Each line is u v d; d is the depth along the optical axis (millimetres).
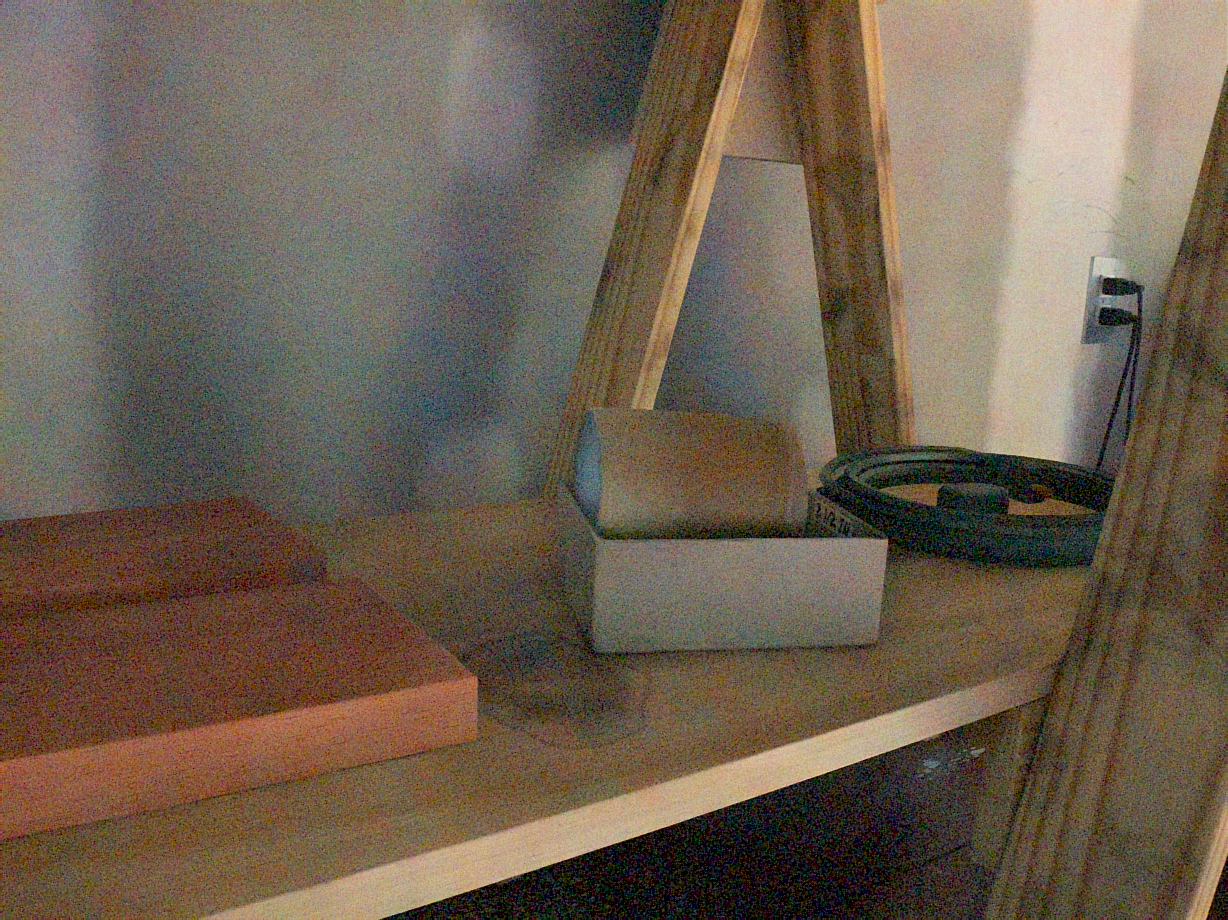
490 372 899
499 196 873
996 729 504
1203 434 466
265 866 307
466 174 853
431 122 828
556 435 948
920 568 640
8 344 690
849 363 1010
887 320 951
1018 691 486
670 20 863
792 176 1047
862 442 1031
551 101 883
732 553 483
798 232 1065
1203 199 485
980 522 664
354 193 804
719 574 484
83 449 729
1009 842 501
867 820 941
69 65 679
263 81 751
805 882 843
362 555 613
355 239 811
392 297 837
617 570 474
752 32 802
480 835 331
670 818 374
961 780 1020
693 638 487
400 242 832
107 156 703
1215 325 470
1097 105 1311
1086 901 466
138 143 712
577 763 380
